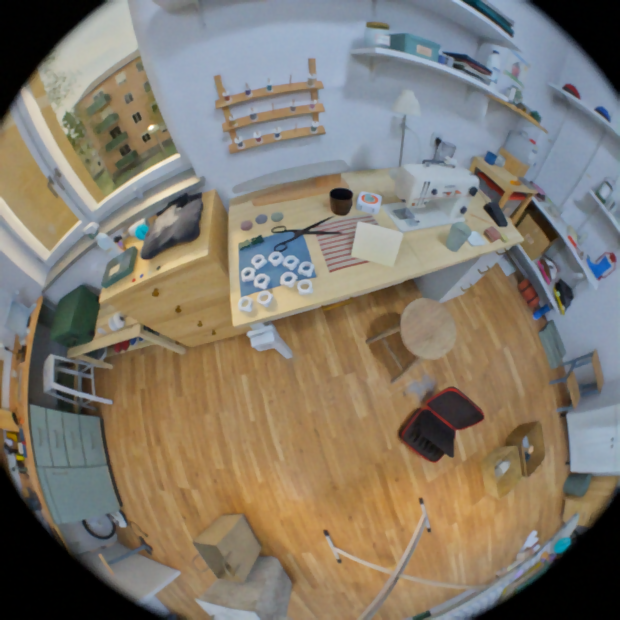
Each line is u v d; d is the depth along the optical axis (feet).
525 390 2.959
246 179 2.597
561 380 2.370
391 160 2.902
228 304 2.881
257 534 1.985
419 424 2.949
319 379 3.716
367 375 3.698
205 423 3.264
